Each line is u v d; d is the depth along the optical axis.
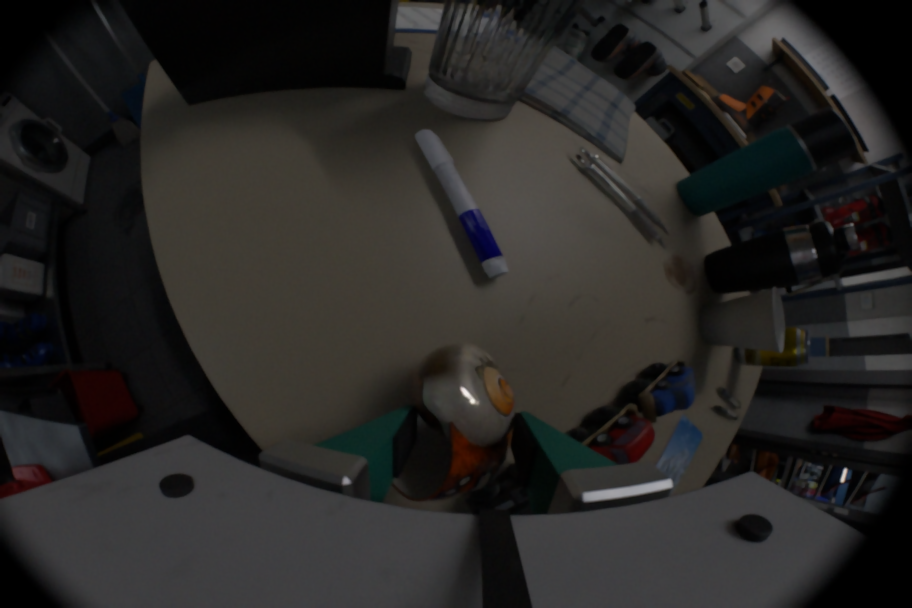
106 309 0.615
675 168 0.251
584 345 0.164
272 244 0.132
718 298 0.225
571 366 0.159
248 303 0.126
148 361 0.653
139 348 0.648
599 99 0.224
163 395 0.651
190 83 0.098
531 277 0.161
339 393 0.130
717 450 0.202
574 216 0.178
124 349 0.625
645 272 0.189
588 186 0.189
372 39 0.104
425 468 0.107
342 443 0.060
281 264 0.132
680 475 0.176
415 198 0.153
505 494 0.115
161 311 0.693
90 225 0.600
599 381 0.163
